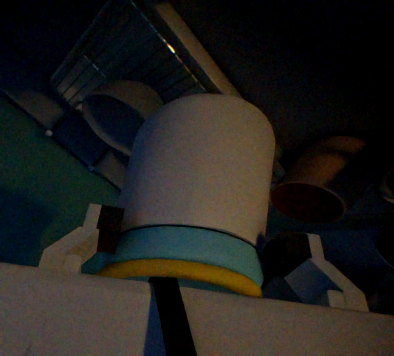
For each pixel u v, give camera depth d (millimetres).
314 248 139
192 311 109
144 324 105
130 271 145
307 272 139
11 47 513
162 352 101
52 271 114
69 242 130
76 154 594
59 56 483
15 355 97
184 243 140
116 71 410
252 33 315
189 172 152
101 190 634
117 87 375
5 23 478
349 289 128
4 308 104
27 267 114
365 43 276
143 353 101
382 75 243
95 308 107
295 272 145
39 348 99
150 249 143
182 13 332
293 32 297
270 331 108
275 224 588
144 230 149
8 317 103
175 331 100
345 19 268
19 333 101
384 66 237
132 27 372
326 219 397
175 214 147
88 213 139
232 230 146
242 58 343
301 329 109
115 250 149
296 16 284
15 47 516
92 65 425
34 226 601
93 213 140
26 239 601
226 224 145
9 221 582
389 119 323
